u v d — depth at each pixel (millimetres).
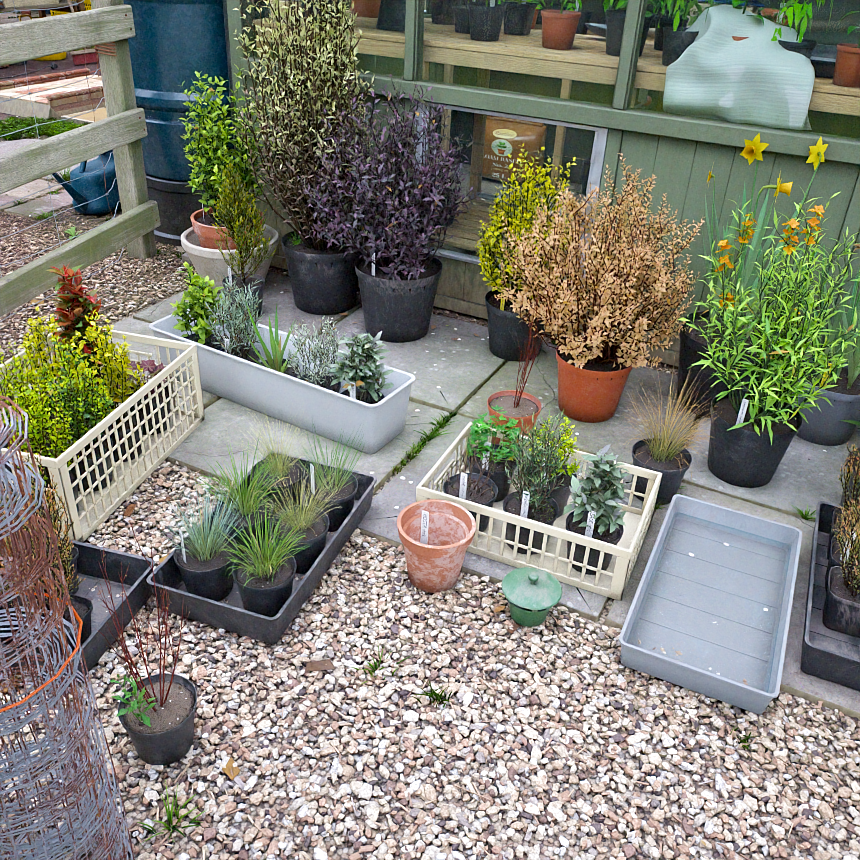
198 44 3145
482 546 1955
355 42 2599
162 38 3124
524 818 1381
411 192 2672
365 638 1704
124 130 3080
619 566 1782
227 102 3283
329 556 1851
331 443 2309
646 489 2043
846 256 2406
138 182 3279
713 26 2336
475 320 3051
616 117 2505
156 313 2990
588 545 1790
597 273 2311
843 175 2323
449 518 1856
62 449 1999
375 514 2051
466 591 1831
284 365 2373
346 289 3006
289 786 1406
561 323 2241
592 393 2397
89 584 1796
